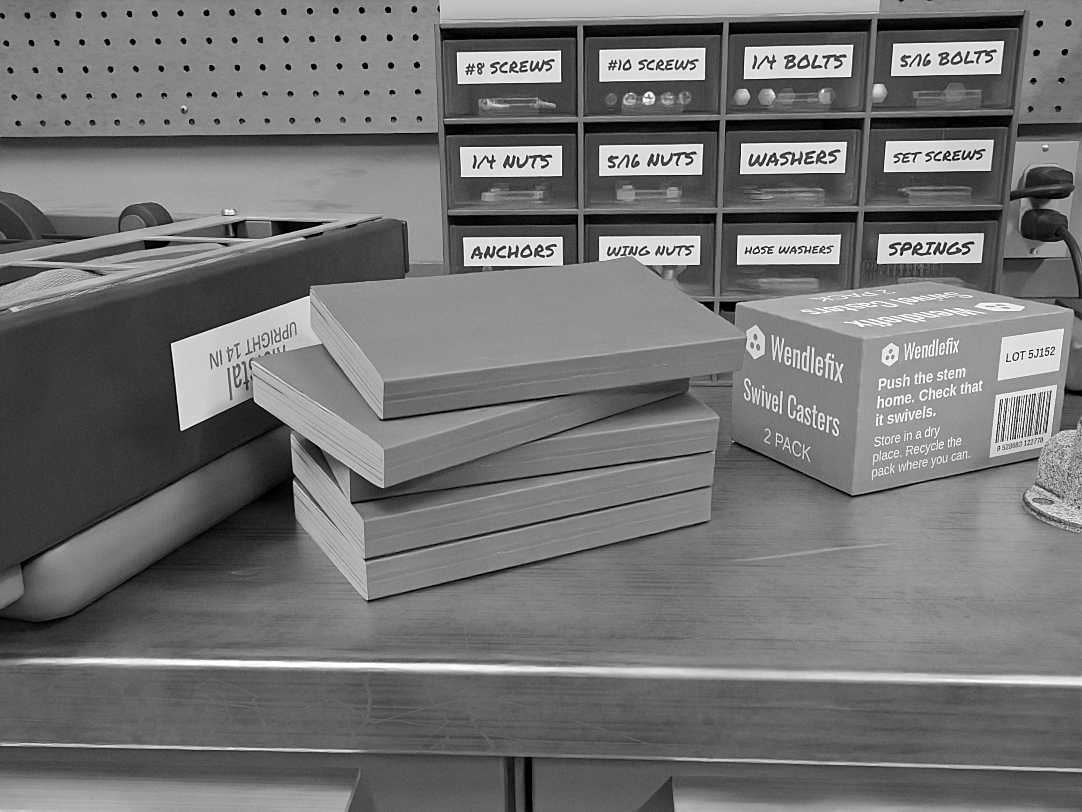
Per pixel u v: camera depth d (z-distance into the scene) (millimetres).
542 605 453
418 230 1124
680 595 461
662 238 757
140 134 1090
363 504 458
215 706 418
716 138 754
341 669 410
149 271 480
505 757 448
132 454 456
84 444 429
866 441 561
